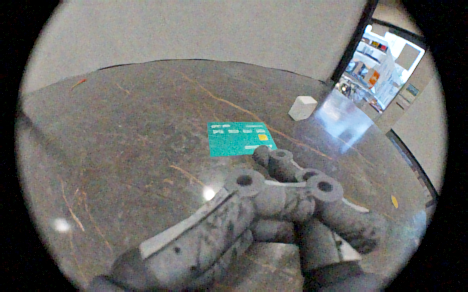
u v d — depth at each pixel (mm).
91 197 68
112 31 206
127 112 149
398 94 1273
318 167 144
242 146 145
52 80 169
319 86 469
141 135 129
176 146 129
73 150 87
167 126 146
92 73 232
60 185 58
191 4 234
